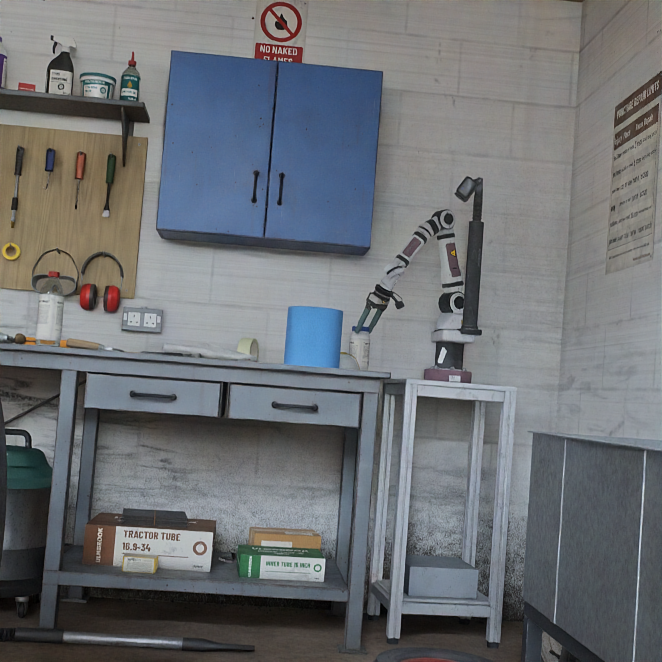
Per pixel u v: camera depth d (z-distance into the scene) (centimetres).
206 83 372.3
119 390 324.1
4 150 386.2
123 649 310.0
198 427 388.4
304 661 311.9
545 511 241.8
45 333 328.3
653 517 178.2
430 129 401.8
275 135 373.3
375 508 380.8
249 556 334.5
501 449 350.7
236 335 391.4
